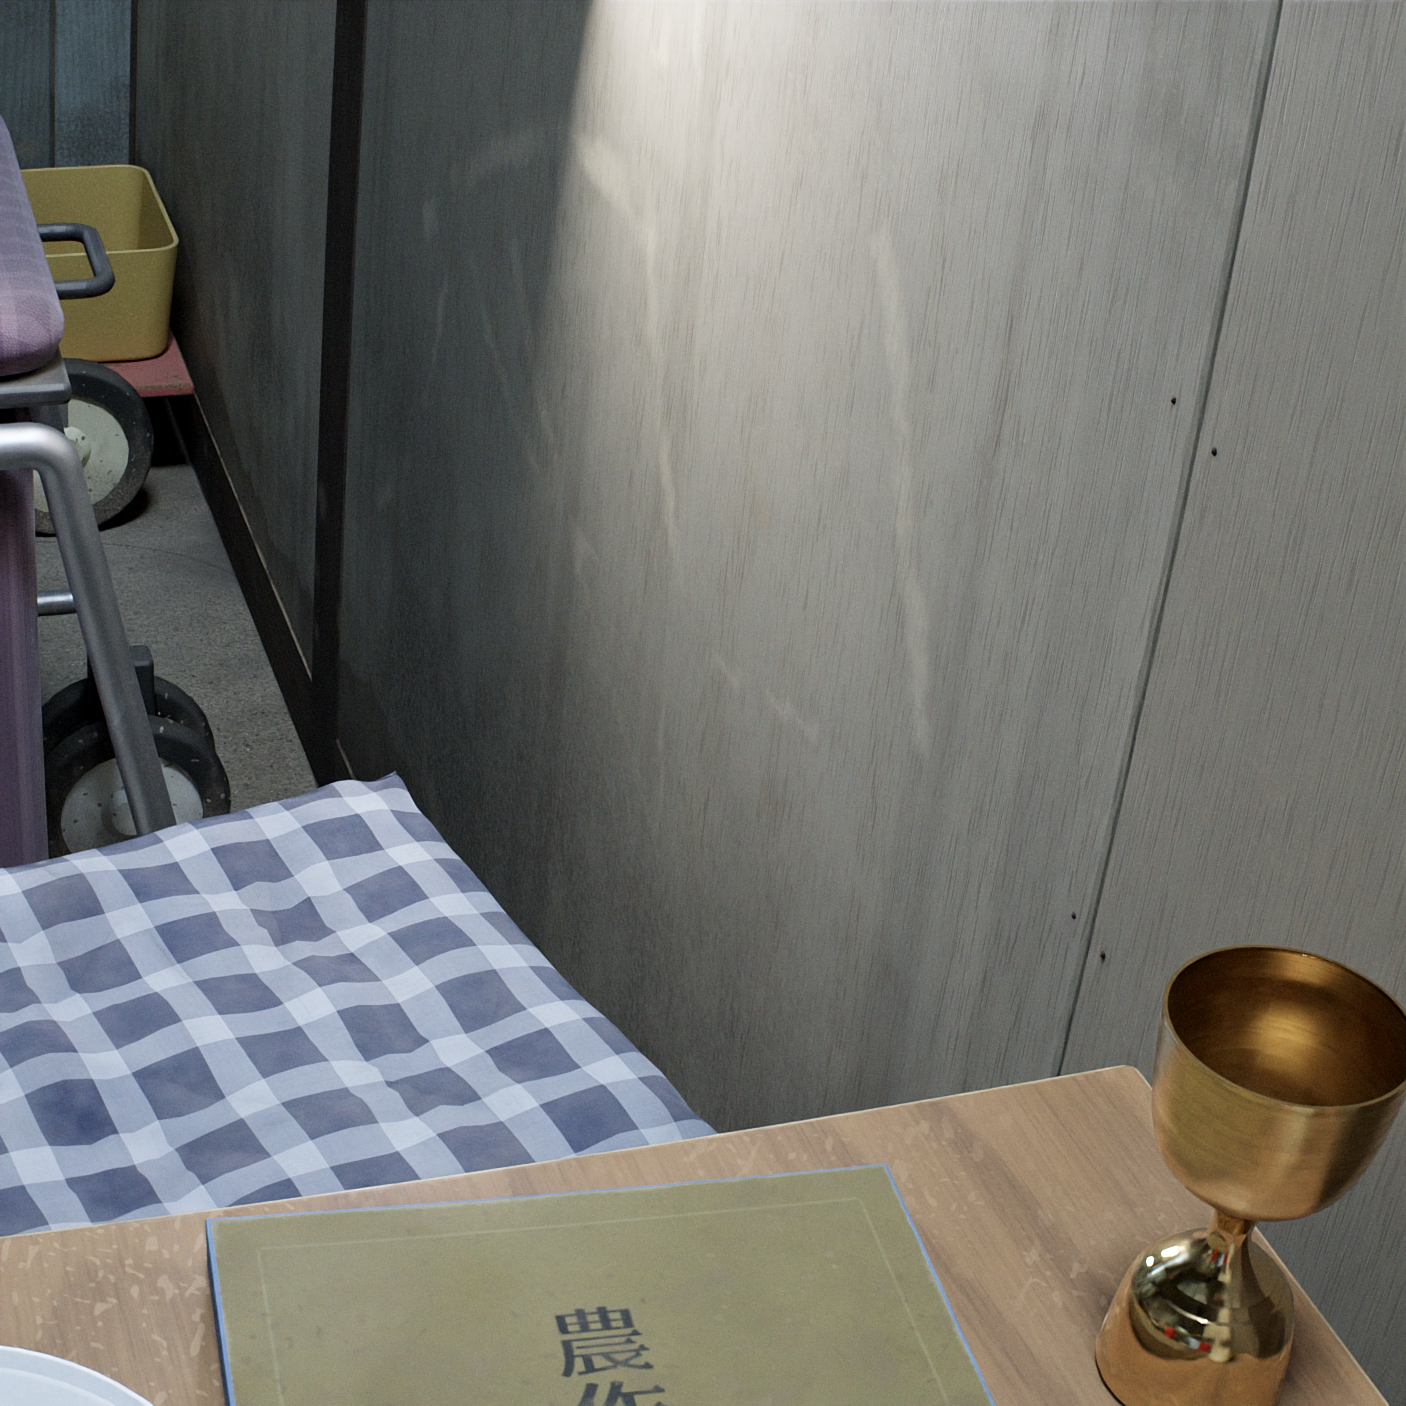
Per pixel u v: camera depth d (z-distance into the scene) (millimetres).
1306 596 560
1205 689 606
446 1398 466
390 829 902
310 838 888
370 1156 735
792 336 834
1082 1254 537
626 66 967
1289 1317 491
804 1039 881
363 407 1458
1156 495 620
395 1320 483
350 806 910
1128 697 643
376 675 1473
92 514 1062
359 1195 532
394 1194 533
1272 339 563
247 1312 480
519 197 1120
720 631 925
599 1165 549
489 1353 478
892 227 751
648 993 1045
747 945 928
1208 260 585
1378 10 509
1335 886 559
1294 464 560
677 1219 518
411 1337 480
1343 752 552
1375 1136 451
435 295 1278
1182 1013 482
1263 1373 487
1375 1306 554
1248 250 568
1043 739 690
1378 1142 455
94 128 2291
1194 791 615
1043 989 703
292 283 1632
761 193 848
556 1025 802
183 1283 502
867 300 774
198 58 1933
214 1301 489
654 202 951
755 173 851
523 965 834
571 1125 755
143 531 1988
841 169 783
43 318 1037
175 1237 513
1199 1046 490
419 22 1265
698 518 936
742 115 857
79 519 1056
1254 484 577
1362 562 538
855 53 764
